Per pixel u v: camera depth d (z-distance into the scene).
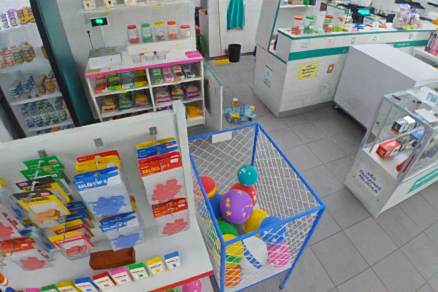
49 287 0.747
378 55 2.592
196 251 1.002
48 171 0.651
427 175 1.913
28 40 2.130
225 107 3.366
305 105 3.221
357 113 2.912
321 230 1.902
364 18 5.067
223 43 4.637
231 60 4.643
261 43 3.117
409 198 2.125
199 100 2.986
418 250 1.705
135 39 2.555
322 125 3.053
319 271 1.637
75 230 0.778
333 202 2.121
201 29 4.957
